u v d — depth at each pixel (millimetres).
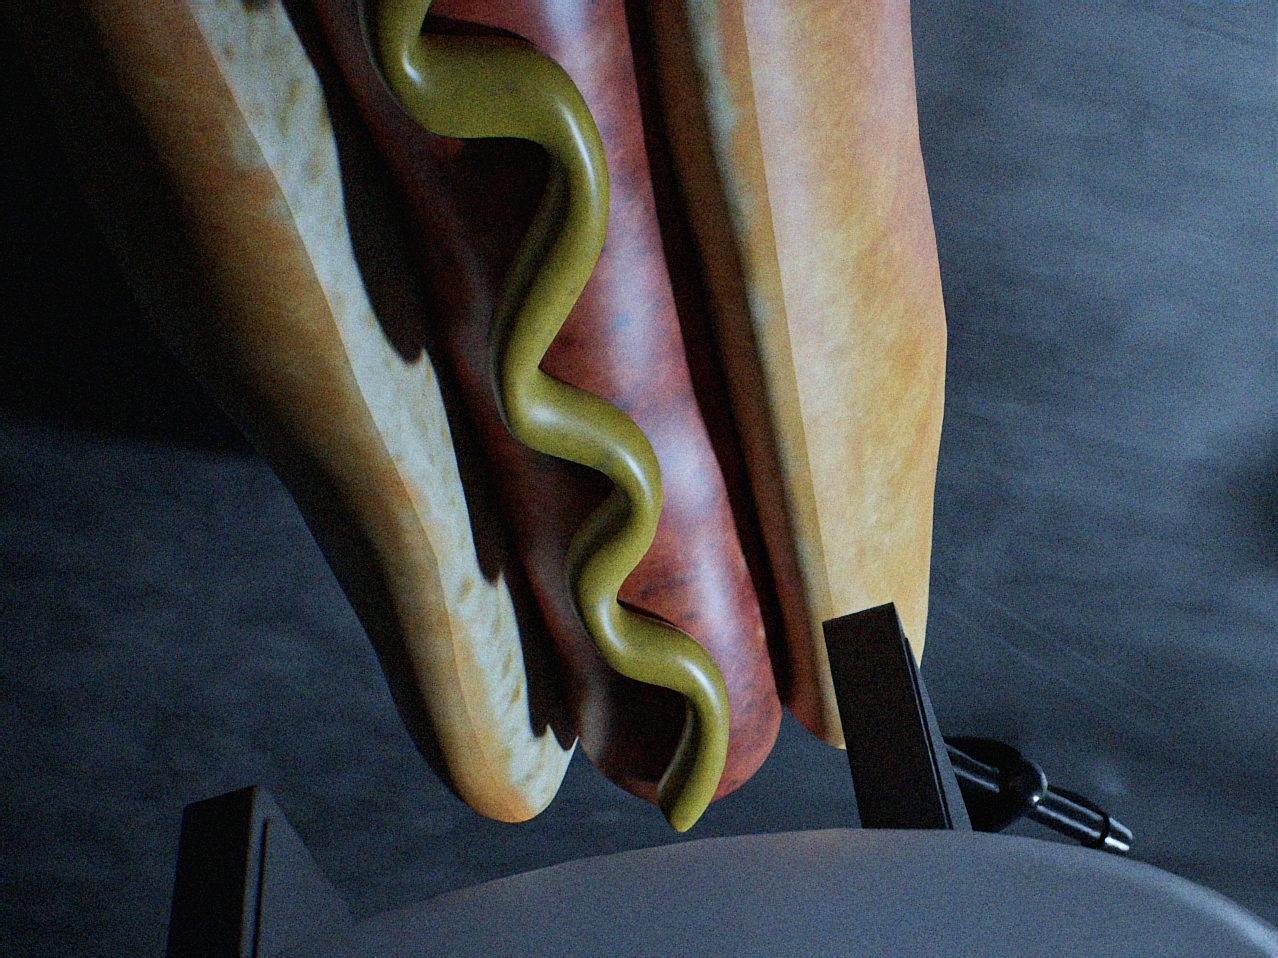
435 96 145
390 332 171
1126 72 213
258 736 279
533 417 172
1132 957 89
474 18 145
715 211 165
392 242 170
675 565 196
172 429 234
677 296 176
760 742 223
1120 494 263
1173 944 91
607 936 87
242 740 279
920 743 111
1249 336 244
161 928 311
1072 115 216
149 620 258
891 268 182
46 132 202
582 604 191
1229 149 222
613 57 154
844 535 197
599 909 88
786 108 158
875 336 184
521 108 147
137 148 152
